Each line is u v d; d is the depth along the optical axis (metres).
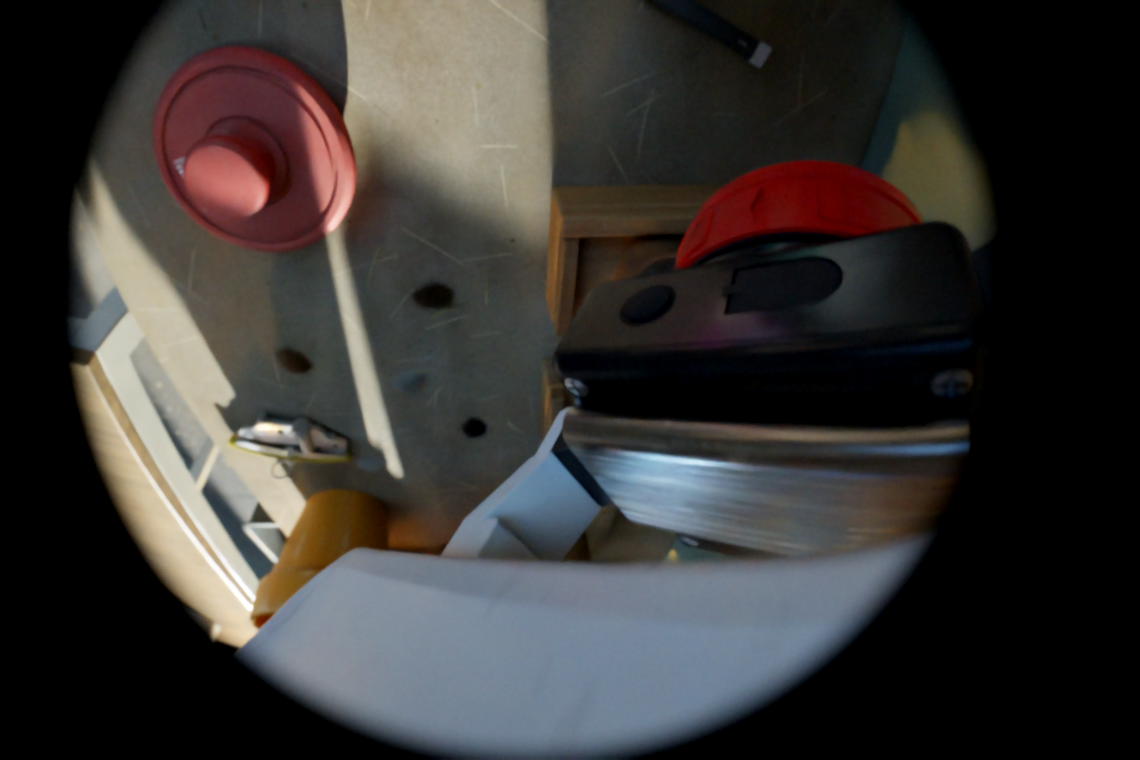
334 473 0.398
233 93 0.181
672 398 0.064
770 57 0.219
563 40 0.205
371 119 0.217
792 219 0.076
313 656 0.061
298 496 0.419
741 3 0.201
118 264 0.243
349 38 0.193
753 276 0.063
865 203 0.075
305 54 0.194
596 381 0.071
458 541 0.080
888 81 0.230
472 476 0.424
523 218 0.261
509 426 0.382
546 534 0.086
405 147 0.228
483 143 0.232
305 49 0.193
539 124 0.229
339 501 0.399
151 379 1.435
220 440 0.355
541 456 0.090
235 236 0.224
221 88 0.179
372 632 0.057
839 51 0.219
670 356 0.061
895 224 0.073
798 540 0.059
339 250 0.259
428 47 0.200
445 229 0.260
